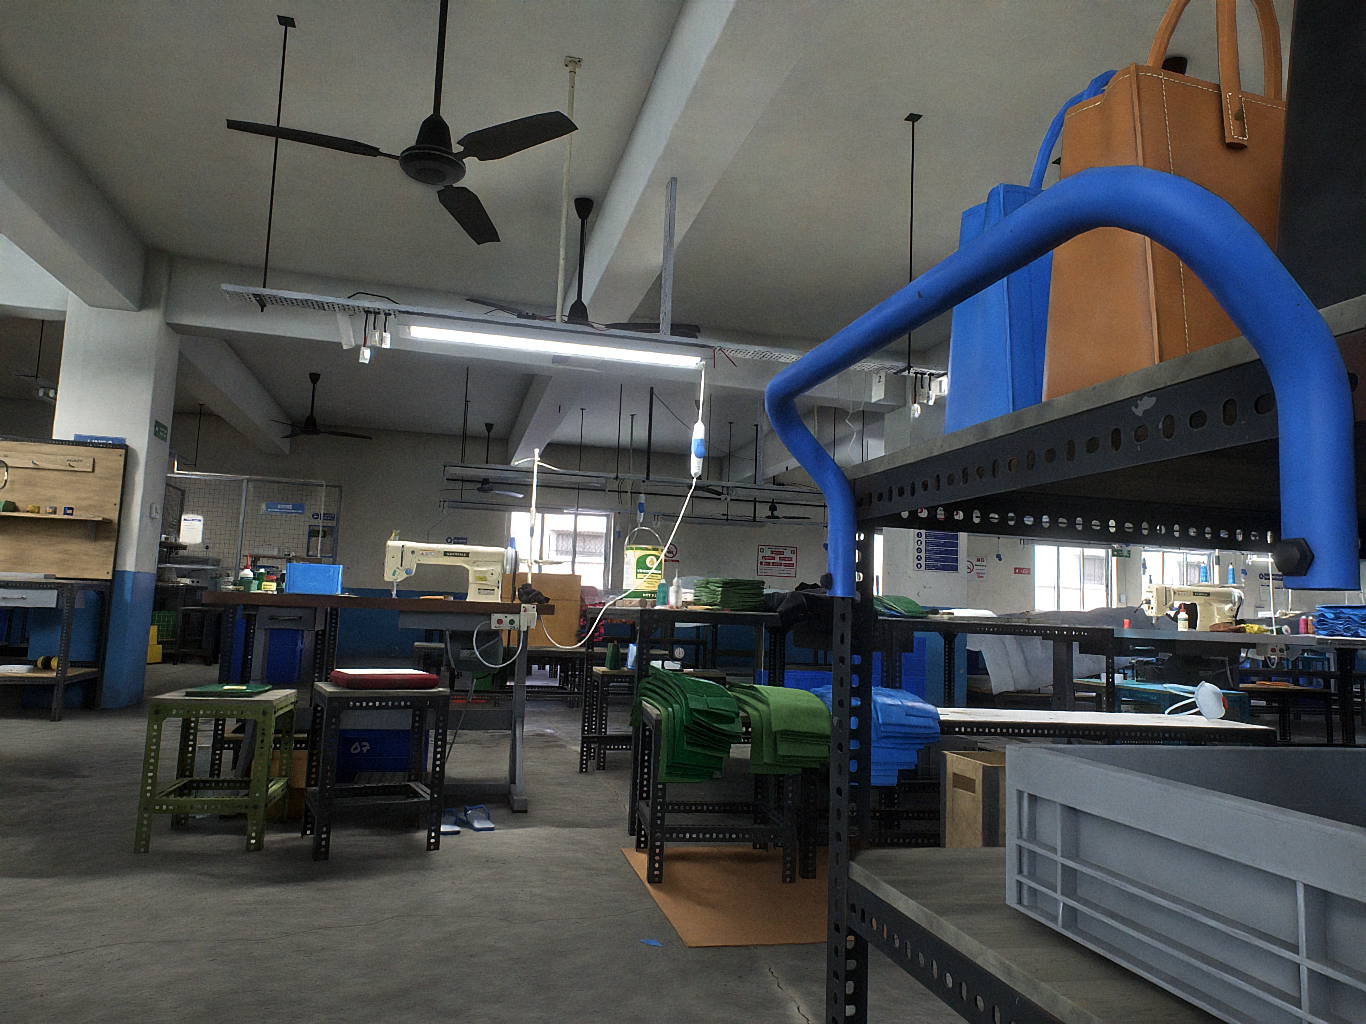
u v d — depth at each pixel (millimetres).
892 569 8079
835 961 812
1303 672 8264
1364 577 16610
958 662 7832
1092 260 651
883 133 4468
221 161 5044
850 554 808
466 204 3361
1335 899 447
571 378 7606
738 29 2994
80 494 6040
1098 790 588
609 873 2689
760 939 2183
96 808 3269
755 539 13871
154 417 6336
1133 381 507
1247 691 5340
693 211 4352
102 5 3758
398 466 12700
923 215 5347
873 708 2686
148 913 2224
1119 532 946
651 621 3233
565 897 2452
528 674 10205
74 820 3091
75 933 2083
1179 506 927
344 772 3839
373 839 2972
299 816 3211
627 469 13488
